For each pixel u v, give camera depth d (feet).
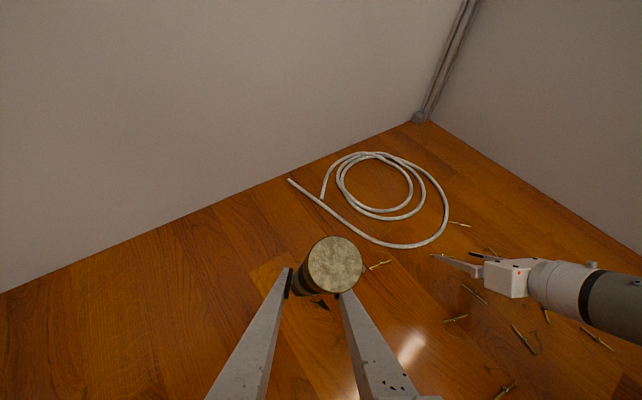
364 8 1.432
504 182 2.109
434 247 1.660
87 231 1.342
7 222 1.100
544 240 1.765
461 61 2.138
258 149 1.660
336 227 1.699
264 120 1.536
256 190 1.848
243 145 1.568
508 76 1.917
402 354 1.257
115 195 1.302
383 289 1.457
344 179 1.987
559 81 1.700
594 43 1.506
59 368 1.119
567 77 1.661
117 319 1.257
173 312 1.296
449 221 1.787
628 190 1.655
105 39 0.905
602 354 1.329
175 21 0.985
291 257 1.537
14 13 0.756
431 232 1.734
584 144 1.733
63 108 0.961
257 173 1.801
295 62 1.402
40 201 1.121
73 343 1.181
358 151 2.215
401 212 1.823
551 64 1.696
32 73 0.856
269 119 1.553
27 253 1.236
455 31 1.998
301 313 1.341
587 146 1.725
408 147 2.306
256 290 1.398
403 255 1.605
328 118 1.856
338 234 1.666
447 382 1.198
